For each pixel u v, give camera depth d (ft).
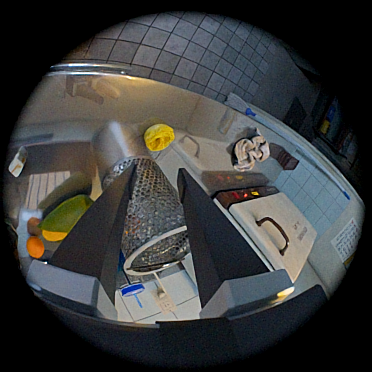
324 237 3.083
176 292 1.897
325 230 3.068
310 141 11.058
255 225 1.355
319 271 3.046
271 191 2.202
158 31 2.025
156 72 2.843
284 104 5.702
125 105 0.666
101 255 0.166
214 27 2.279
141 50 2.272
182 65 2.953
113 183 0.325
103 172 0.862
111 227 0.212
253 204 1.623
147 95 0.684
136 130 0.797
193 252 0.278
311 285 2.679
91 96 0.540
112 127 0.712
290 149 2.023
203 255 0.226
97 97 0.561
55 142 0.575
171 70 2.953
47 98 0.407
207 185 1.509
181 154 1.084
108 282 0.169
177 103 0.797
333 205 2.888
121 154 0.850
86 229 0.196
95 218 0.220
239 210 1.437
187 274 2.179
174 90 0.730
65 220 0.715
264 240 1.242
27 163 0.521
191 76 3.279
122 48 2.044
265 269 0.179
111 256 0.200
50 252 1.003
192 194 0.334
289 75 4.446
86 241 0.178
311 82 5.348
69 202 0.750
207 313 0.169
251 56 3.324
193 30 2.245
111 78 0.530
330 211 2.965
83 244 0.172
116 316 0.165
